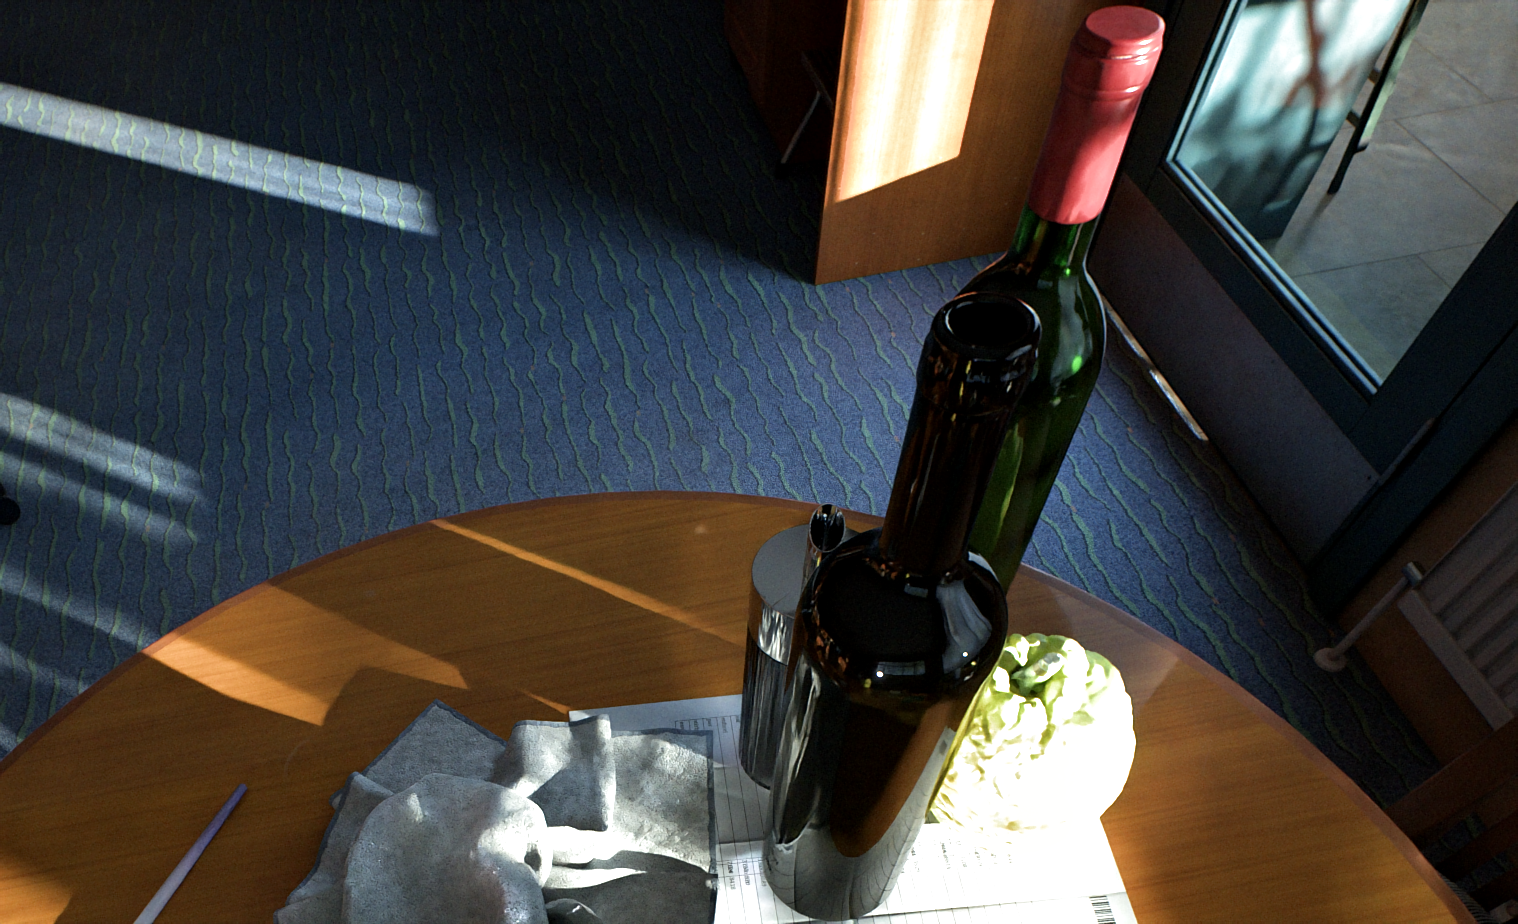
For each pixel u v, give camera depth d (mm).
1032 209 336
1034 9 1597
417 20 2676
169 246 2206
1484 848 738
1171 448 1668
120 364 2001
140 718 575
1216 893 473
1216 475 1630
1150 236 1700
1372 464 1347
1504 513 1117
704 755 530
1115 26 291
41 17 2863
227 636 602
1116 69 292
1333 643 1448
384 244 2147
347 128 2411
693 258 2038
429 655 582
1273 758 508
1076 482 1645
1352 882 471
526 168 2260
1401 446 1297
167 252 2195
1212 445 1665
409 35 2635
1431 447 1240
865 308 1916
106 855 530
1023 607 568
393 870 478
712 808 513
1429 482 1253
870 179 1794
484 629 589
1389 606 1367
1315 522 1464
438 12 2690
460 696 566
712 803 514
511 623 590
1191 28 1515
